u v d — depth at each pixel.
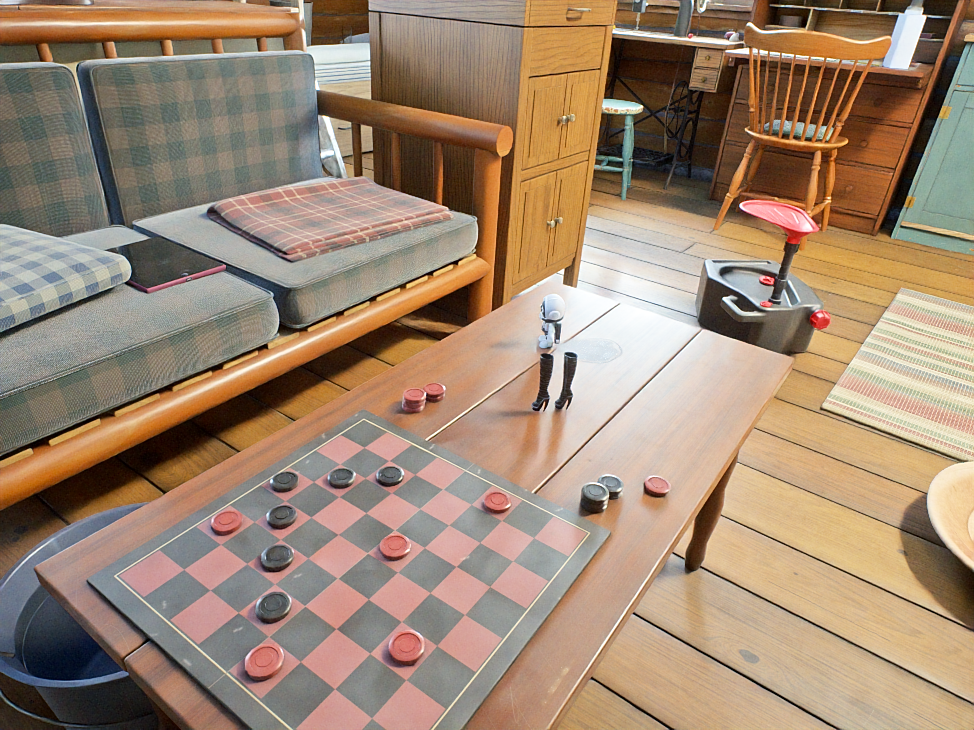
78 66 1.451
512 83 1.702
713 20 3.574
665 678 1.062
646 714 1.012
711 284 2.128
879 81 2.925
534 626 0.582
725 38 3.440
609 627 0.592
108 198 1.577
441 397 0.890
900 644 1.145
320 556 0.637
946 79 3.095
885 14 3.116
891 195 3.082
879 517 1.427
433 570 0.630
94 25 1.508
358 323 1.487
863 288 2.581
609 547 0.677
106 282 1.160
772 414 1.758
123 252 1.354
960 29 3.000
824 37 2.492
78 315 1.134
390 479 0.731
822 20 3.269
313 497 0.708
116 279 1.178
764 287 2.157
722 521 1.387
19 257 1.116
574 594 0.622
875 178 3.074
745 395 0.951
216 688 0.515
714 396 0.944
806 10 3.292
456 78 1.803
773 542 1.342
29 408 0.960
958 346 2.163
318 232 1.497
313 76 1.891
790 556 1.311
